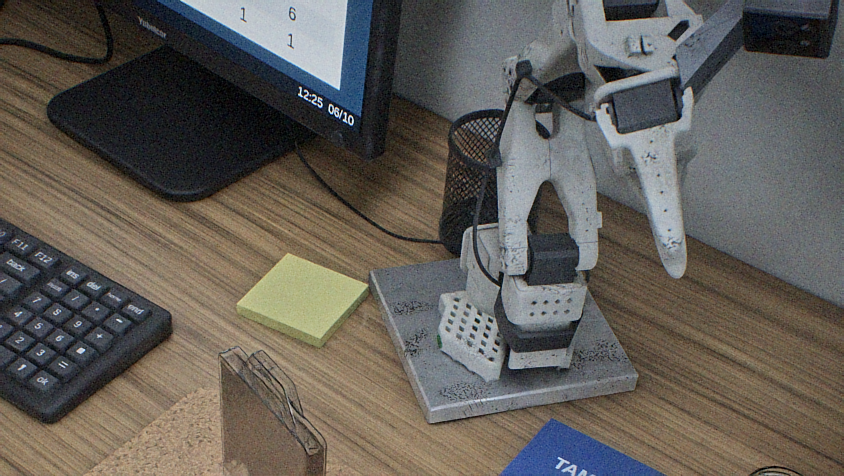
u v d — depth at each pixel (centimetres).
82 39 137.1
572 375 104.2
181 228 117.3
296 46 107.1
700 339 110.1
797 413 104.8
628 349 109.0
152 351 106.7
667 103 71.4
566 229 119.3
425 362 104.6
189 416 101.5
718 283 115.0
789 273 115.7
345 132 107.9
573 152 92.8
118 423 101.3
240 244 116.1
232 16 110.7
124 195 120.1
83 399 102.3
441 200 121.4
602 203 122.0
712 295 113.9
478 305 106.0
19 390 101.4
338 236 117.4
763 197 113.3
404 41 129.1
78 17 139.9
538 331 97.7
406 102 131.8
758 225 115.1
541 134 112.7
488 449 101.0
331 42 104.3
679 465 100.6
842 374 108.0
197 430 100.6
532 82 84.7
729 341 110.1
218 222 118.1
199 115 126.4
